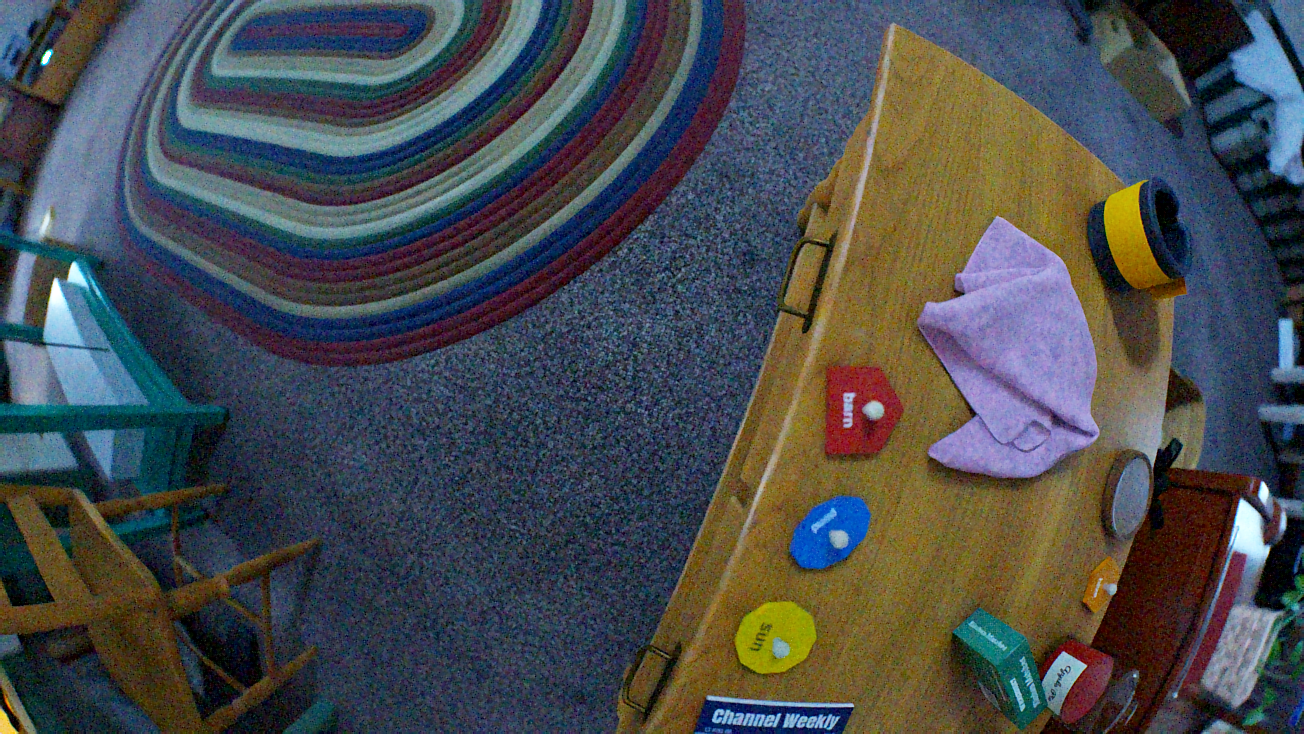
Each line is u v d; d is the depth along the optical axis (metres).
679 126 0.795
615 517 0.761
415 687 0.737
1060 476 0.321
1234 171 0.775
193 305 0.779
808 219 0.741
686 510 0.762
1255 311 0.797
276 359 0.774
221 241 0.784
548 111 0.797
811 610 0.315
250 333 0.772
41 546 0.170
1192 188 0.818
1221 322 0.791
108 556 0.307
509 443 0.768
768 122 0.802
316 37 0.816
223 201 0.790
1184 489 0.471
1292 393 0.772
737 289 0.783
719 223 0.790
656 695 0.391
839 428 0.316
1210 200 0.819
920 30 0.823
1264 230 0.792
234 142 0.800
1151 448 0.322
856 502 0.313
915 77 0.341
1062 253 0.332
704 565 0.450
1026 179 0.336
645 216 0.788
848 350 0.326
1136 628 0.455
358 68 0.807
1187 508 0.448
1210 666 0.281
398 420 0.769
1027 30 0.834
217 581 0.455
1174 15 0.635
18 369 0.763
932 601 0.315
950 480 0.321
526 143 0.793
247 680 0.663
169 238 0.787
